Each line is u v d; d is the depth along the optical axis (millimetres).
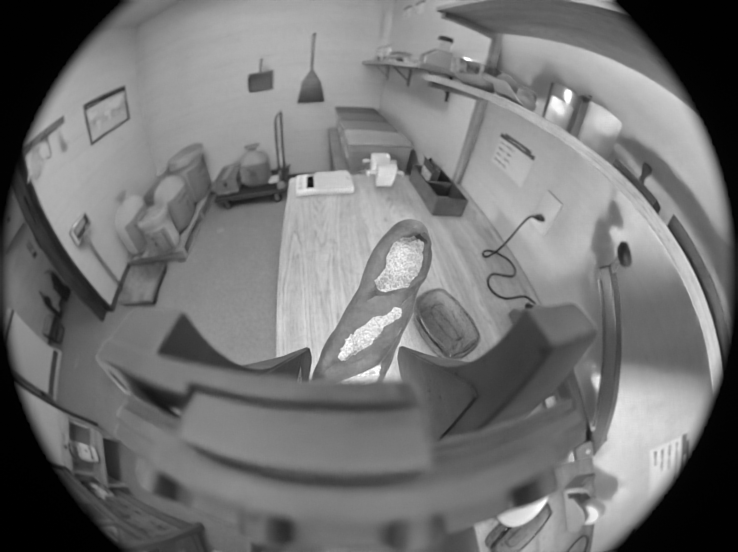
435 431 75
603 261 332
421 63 620
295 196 717
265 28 965
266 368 73
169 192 1282
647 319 198
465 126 782
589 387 341
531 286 582
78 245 644
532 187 536
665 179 109
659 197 140
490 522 199
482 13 243
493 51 423
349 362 123
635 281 239
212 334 1214
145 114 1097
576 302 423
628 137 171
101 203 874
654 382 140
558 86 230
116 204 1091
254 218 1909
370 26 1152
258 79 1382
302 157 2192
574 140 188
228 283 1461
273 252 1680
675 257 67
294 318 455
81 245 681
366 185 795
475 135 721
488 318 500
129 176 1206
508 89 281
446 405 68
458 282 559
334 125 1977
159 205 1224
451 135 899
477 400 52
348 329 127
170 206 1326
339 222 650
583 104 255
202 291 1388
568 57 205
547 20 118
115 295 1134
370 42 1299
